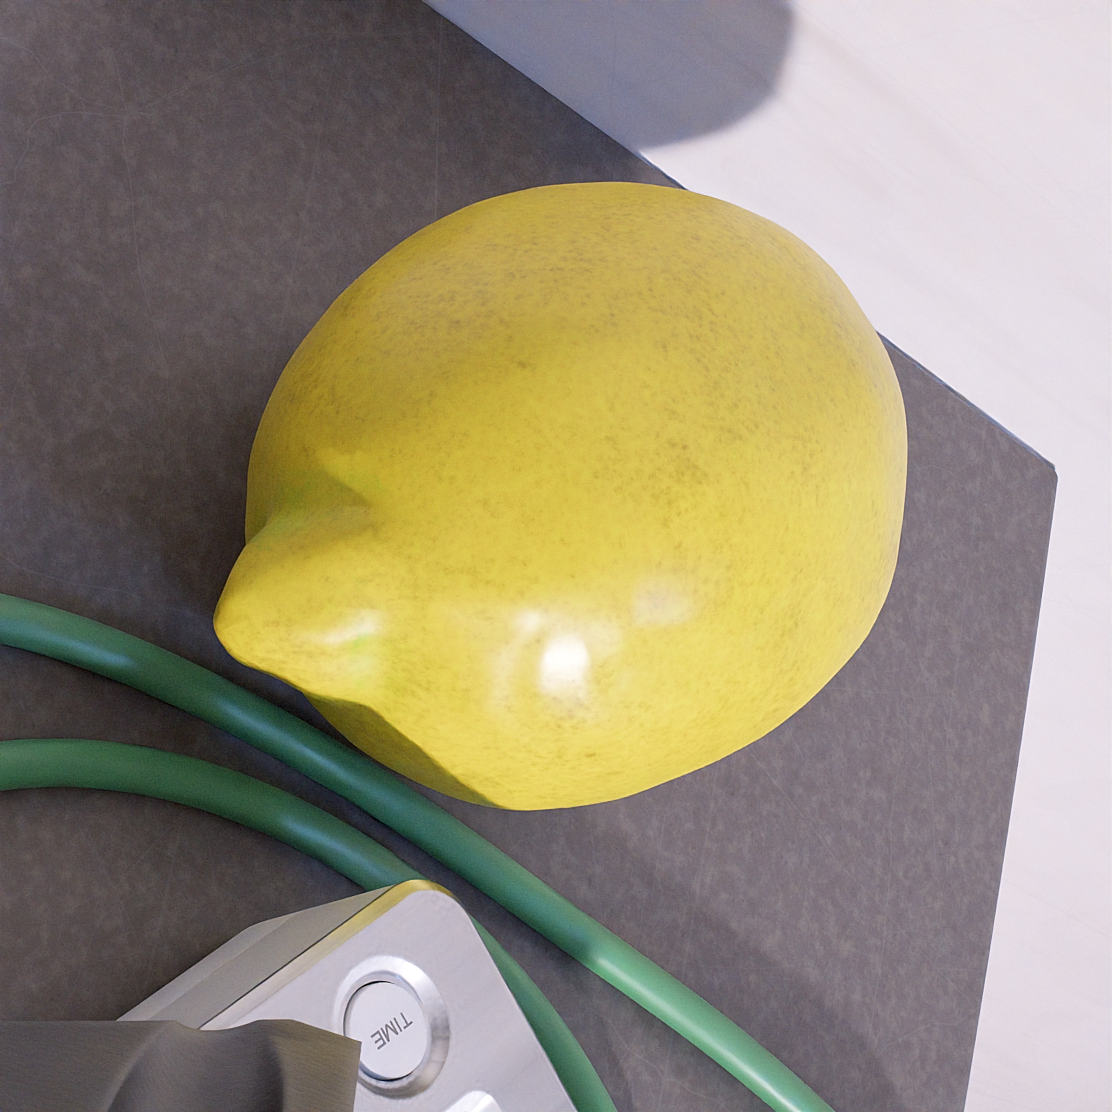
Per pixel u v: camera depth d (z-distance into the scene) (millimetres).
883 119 410
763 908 403
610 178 423
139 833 337
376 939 308
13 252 348
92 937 329
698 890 396
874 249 438
